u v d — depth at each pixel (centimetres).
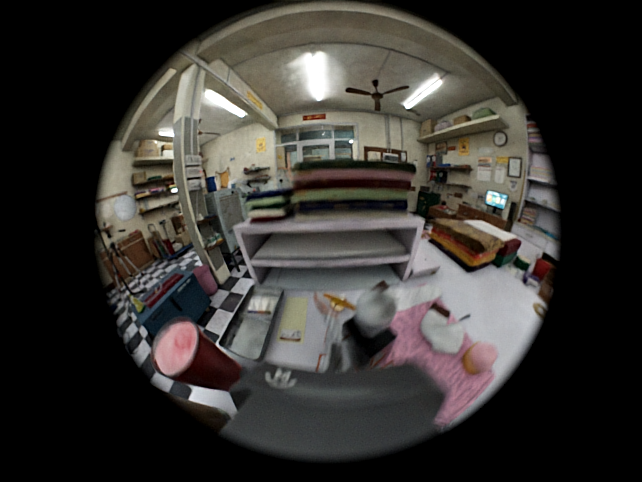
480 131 97.5
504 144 60.5
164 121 75.1
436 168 251.2
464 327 14.5
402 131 256.1
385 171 24.2
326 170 24.5
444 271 33.4
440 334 14.2
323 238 39.3
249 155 289.6
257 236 35.9
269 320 23.0
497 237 25.1
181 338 5.9
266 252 32.3
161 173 146.8
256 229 27.1
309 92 169.1
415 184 316.2
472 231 33.1
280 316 25.3
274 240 39.1
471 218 145.5
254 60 65.0
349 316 25.3
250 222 28.8
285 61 81.8
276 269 40.9
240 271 142.1
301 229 27.0
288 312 26.5
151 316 23.8
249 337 18.8
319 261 30.4
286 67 94.3
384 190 26.2
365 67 98.1
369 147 283.3
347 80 134.5
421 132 241.6
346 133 320.8
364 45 56.2
